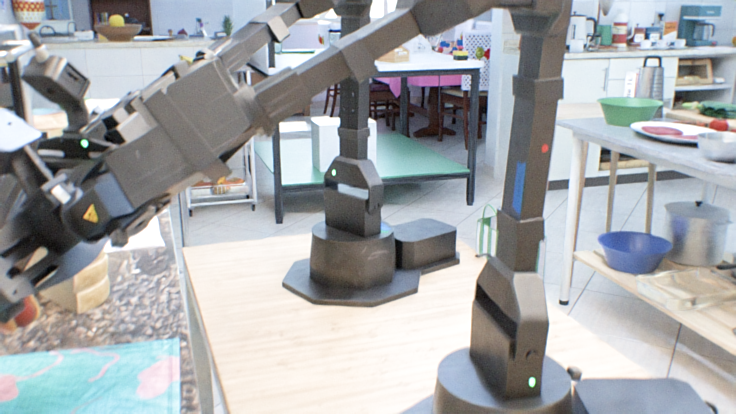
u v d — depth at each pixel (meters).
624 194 4.720
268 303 1.022
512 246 0.619
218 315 0.984
